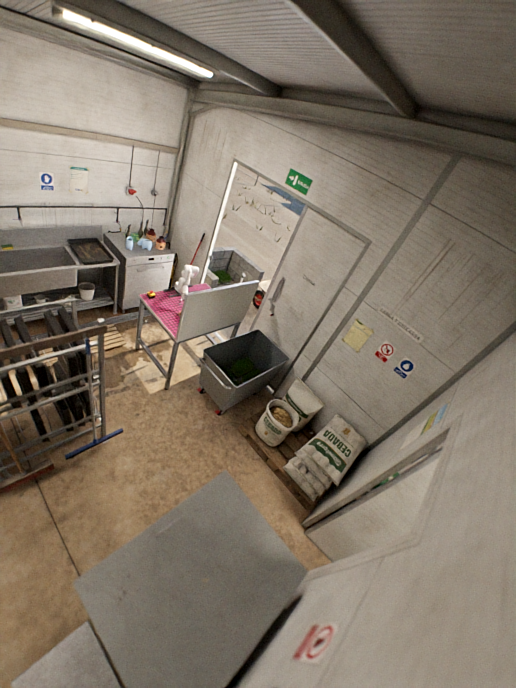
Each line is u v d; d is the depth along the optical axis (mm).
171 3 1417
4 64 2166
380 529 2166
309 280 3222
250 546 1364
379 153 2289
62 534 2156
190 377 3816
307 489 2982
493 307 2065
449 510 928
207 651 1025
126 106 3029
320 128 2552
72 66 2482
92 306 3845
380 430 3058
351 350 3033
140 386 3442
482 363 2095
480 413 1377
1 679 1495
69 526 2212
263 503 2930
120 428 2750
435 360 2473
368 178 2413
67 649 1645
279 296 3586
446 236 2147
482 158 1793
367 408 3096
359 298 2804
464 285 2160
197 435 3241
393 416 2907
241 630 1109
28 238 3198
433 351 2464
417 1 892
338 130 2450
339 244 2855
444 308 2308
